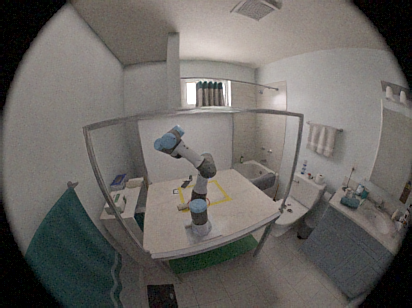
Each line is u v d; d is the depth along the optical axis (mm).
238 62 1670
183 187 1085
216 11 497
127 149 1563
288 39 721
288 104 1468
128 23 430
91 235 369
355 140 635
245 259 1044
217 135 1251
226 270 938
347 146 746
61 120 320
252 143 2421
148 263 886
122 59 1021
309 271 629
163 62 1430
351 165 709
